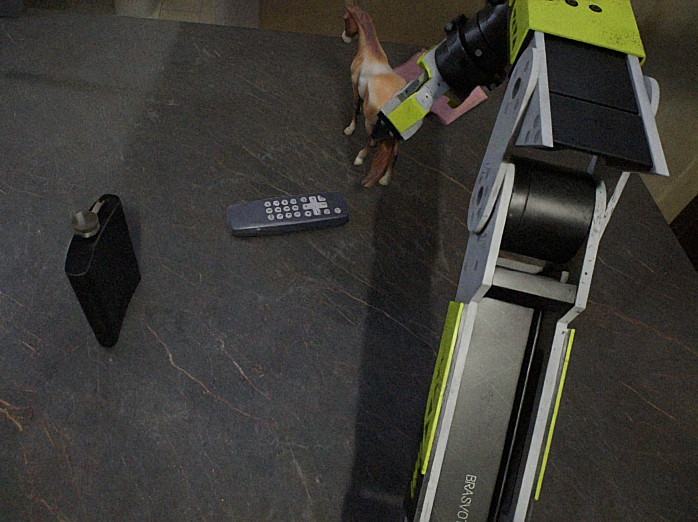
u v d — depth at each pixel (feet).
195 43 2.871
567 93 0.845
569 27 0.947
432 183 2.430
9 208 1.986
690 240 5.156
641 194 2.616
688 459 1.746
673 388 1.917
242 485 1.496
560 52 0.914
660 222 2.502
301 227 2.092
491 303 1.063
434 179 2.449
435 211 2.316
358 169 2.415
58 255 1.888
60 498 1.403
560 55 0.908
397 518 1.501
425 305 1.990
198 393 1.647
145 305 1.814
